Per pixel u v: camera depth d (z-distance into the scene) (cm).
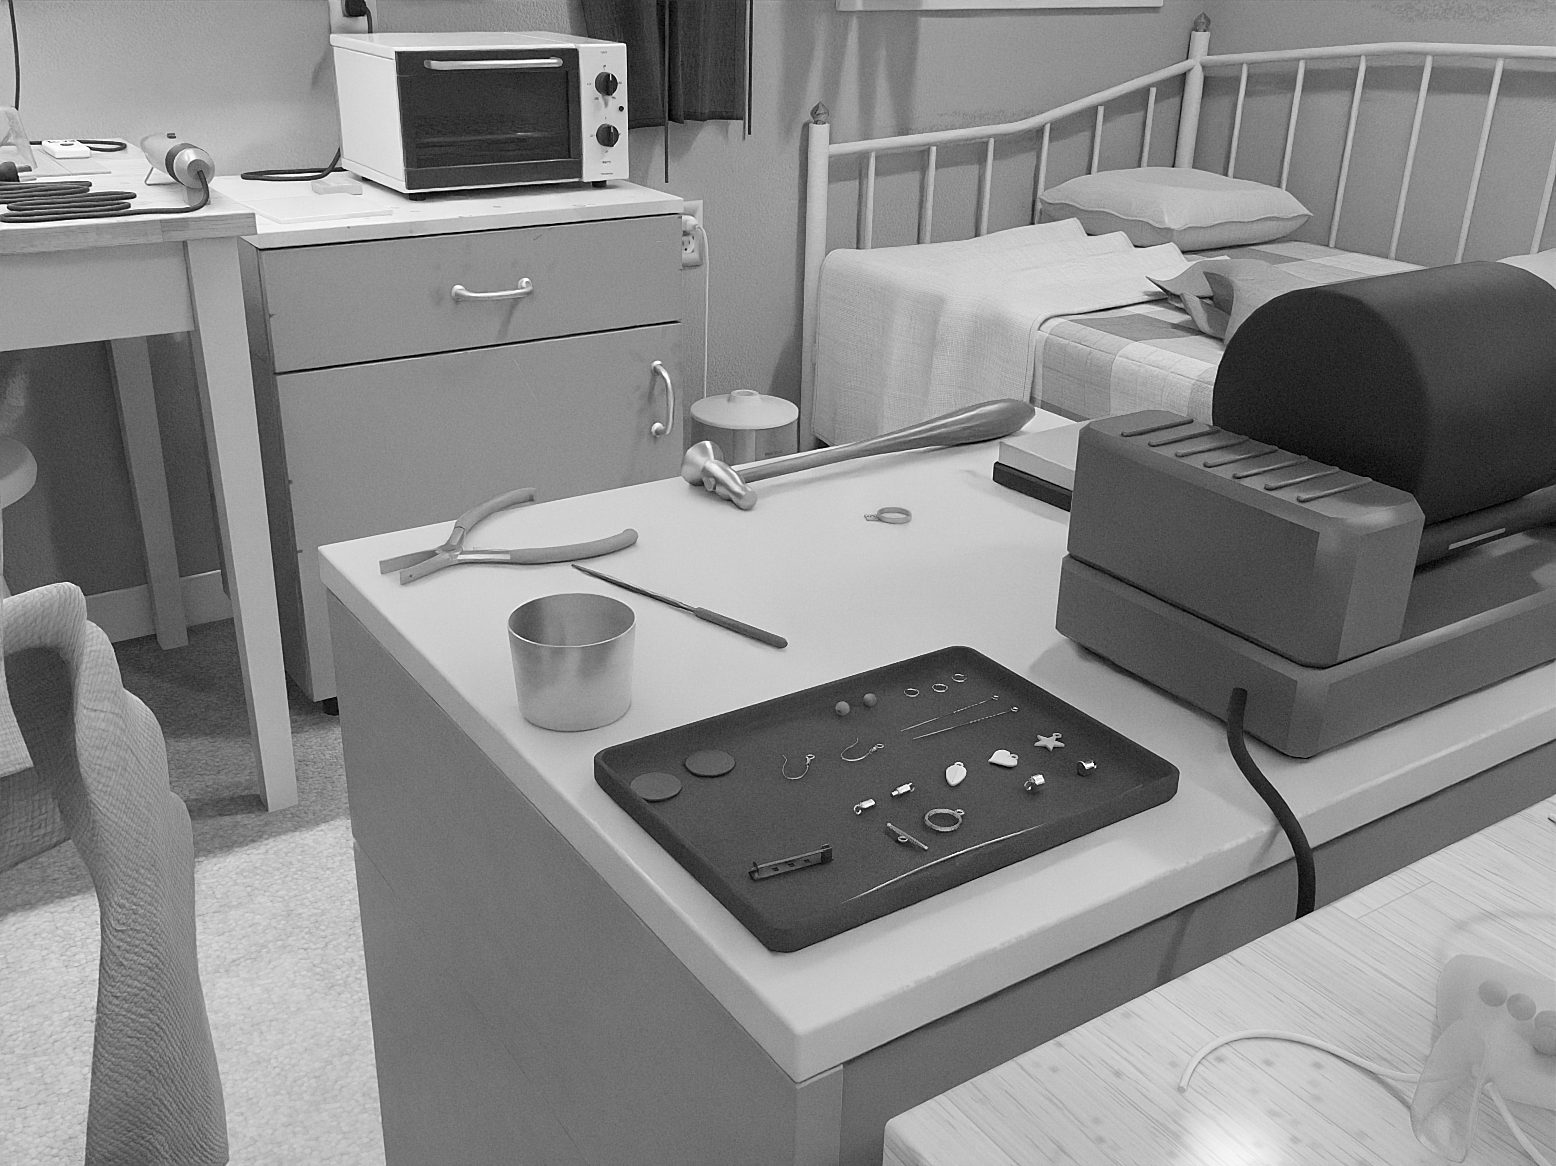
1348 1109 41.8
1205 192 285.9
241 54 217.9
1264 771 58.6
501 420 210.2
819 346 279.0
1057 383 230.5
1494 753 62.8
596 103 212.9
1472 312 61.0
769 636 67.5
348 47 209.0
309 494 198.2
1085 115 312.5
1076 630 66.7
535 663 58.8
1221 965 47.5
